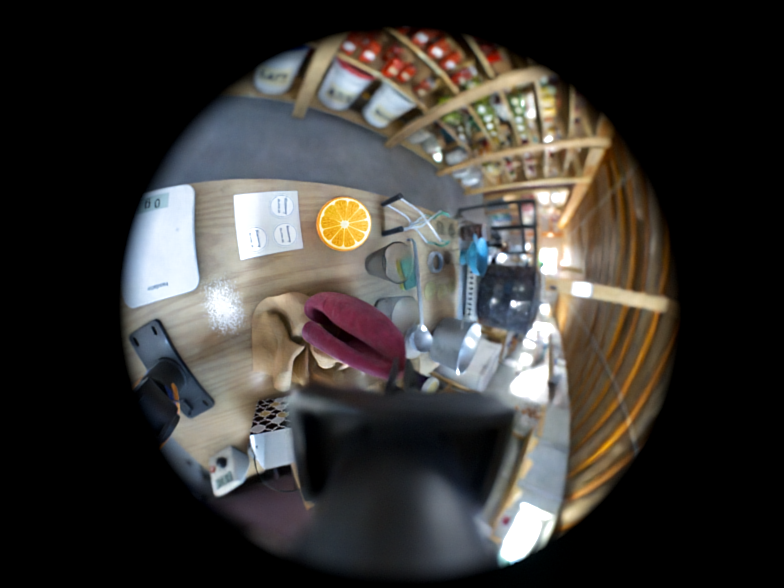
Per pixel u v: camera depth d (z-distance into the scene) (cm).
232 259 17.2
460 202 223.4
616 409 51.2
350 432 6.0
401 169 133.1
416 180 150.0
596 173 94.1
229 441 16.4
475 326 59.7
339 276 31.8
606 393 74.9
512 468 94.2
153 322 7.7
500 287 58.1
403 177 137.1
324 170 86.8
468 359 62.2
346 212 23.1
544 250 514.9
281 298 19.1
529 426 134.6
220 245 15.3
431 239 50.8
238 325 19.3
